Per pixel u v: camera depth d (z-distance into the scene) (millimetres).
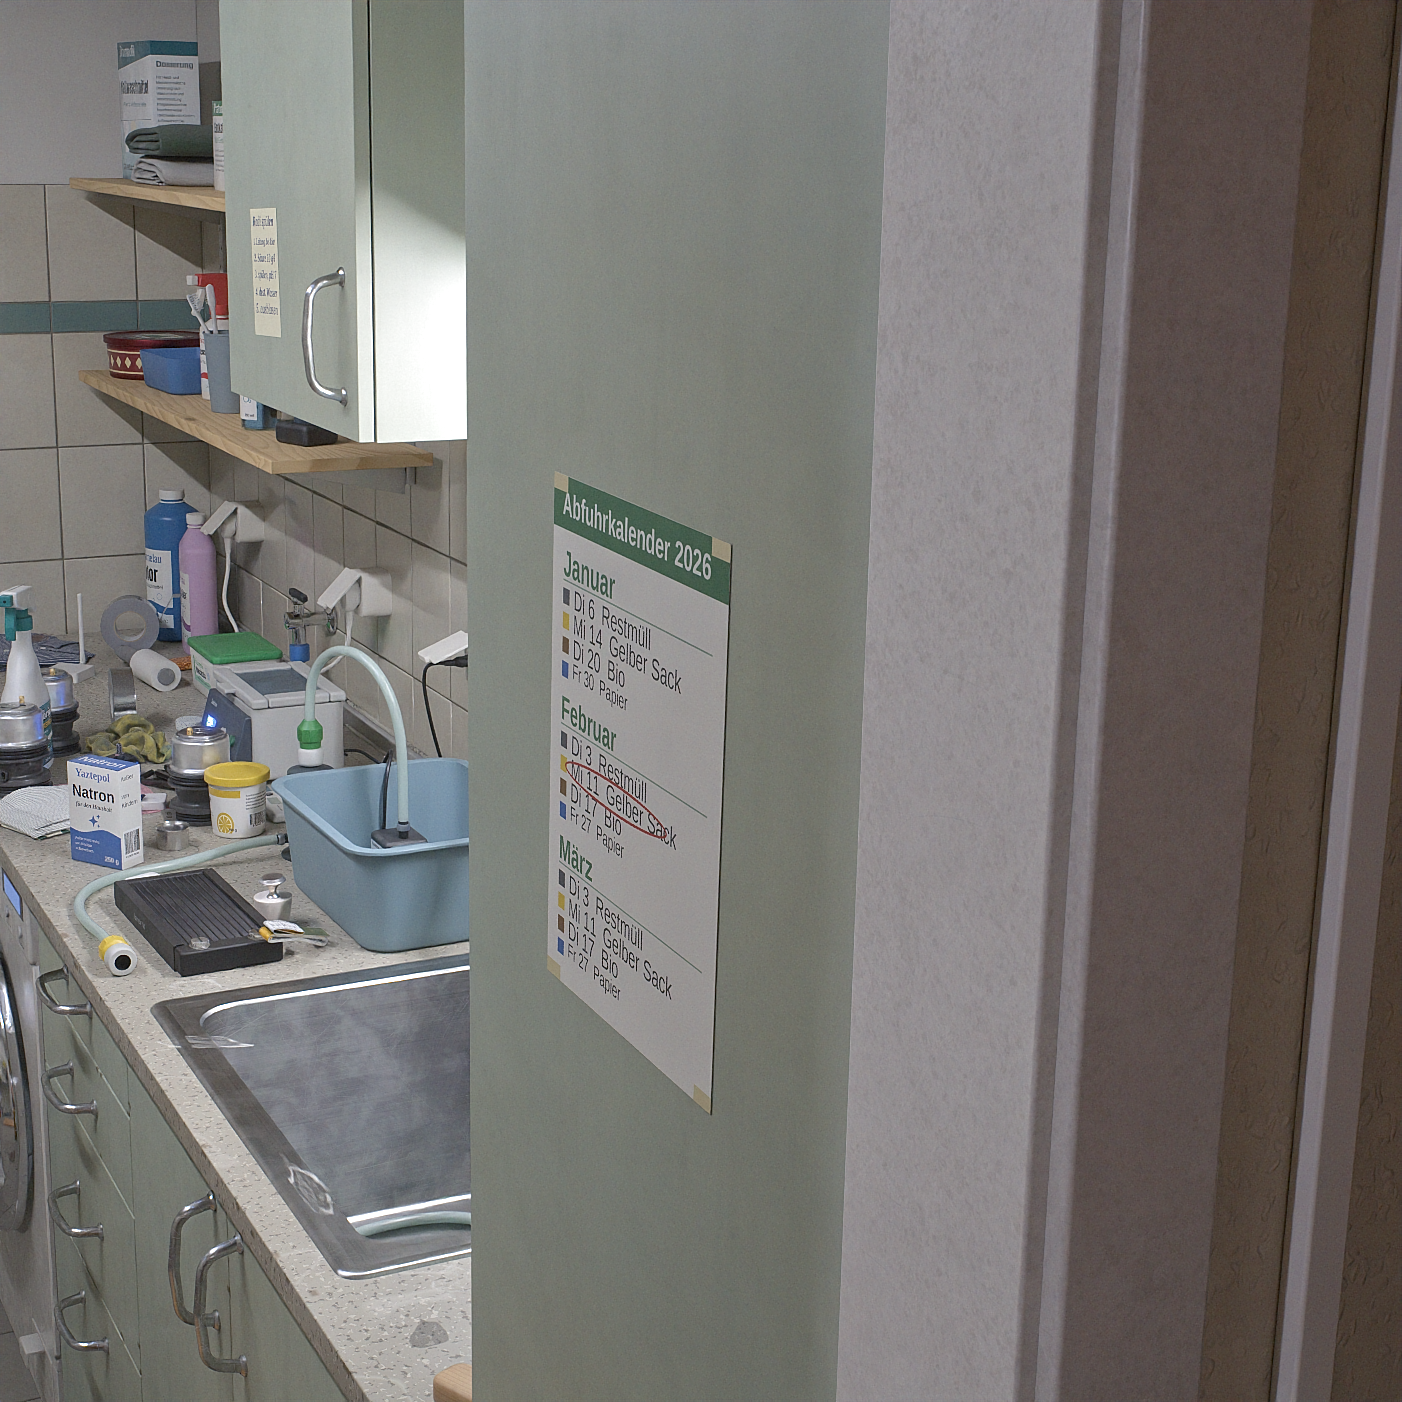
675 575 1131
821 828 1024
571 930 1295
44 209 3930
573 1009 1305
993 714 774
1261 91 707
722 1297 1164
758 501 1048
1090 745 739
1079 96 699
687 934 1158
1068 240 711
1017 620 755
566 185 1206
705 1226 1174
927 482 797
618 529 1186
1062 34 704
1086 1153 775
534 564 1294
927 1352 854
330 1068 2472
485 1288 1485
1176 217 703
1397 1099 860
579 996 1294
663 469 1134
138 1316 2562
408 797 2861
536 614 1299
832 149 959
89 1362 2864
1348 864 799
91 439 4057
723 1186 1150
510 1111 1413
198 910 2617
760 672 1062
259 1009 2421
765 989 1088
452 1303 1810
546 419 1259
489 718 1381
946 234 771
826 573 998
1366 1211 866
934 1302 846
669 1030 1189
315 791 2801
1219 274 715
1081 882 751
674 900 1168
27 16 3852
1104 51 691
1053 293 720
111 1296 2691
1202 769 759
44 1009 2913
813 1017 1048
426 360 2436
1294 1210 839
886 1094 863
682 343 1102
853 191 948
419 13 2346
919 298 790
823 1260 1061
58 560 4081
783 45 988
